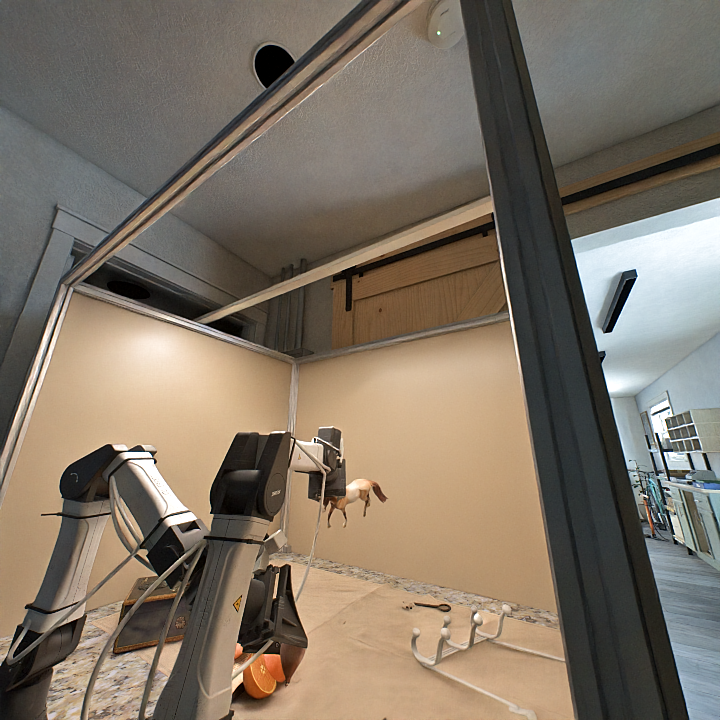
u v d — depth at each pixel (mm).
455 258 1524
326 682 597
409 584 1068
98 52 1035
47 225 1256
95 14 946
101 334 1011
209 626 359
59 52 1036
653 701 113
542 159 191
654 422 5821
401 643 727
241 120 478
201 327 1280
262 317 2167
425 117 1229
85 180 1395
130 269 1527
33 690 495
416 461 1213
